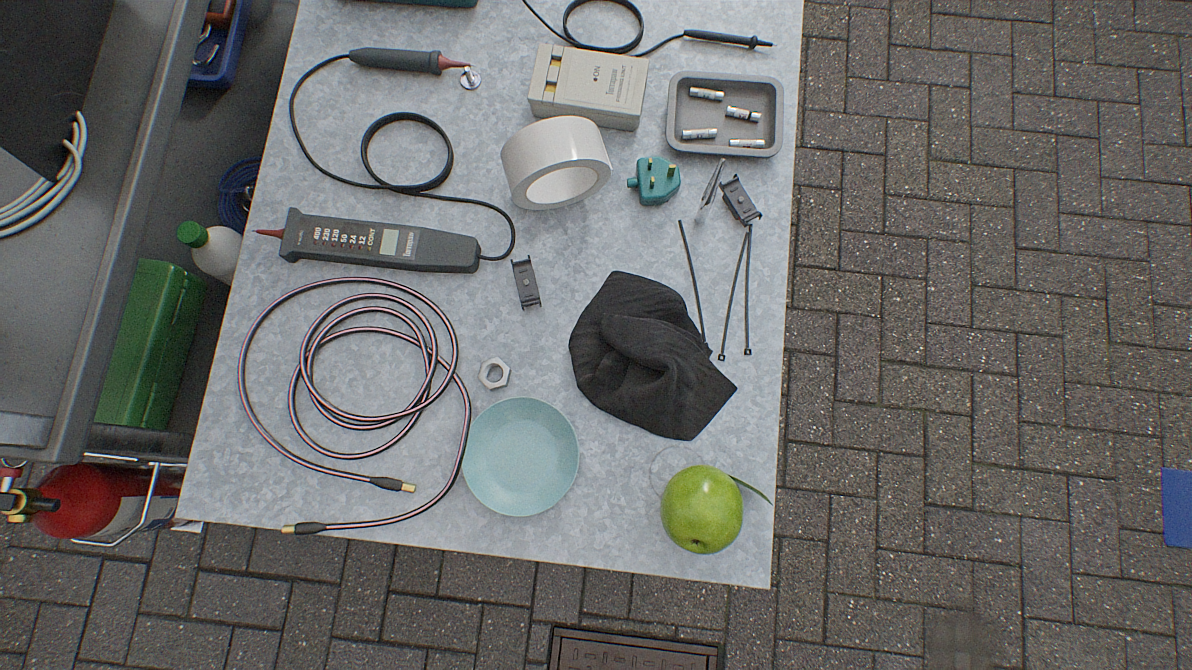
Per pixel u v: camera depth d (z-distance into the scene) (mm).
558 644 1415
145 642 1419
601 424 718
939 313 1568
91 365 657
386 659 1410
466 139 790
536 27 822
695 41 818
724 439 714
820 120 1675
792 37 818
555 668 1405
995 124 1672
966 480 1486
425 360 722
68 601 1437
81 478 977
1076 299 1576
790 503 1475
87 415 659
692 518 621
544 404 702
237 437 716
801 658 1408
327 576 1446
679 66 810
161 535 1464
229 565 1451
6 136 629
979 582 1440
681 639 1422
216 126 1114
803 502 1476
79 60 716
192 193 1088
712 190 684
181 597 1437
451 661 1409
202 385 1021
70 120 717
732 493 638
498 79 807
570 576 1445
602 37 819
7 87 621
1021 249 1606
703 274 754
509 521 696
